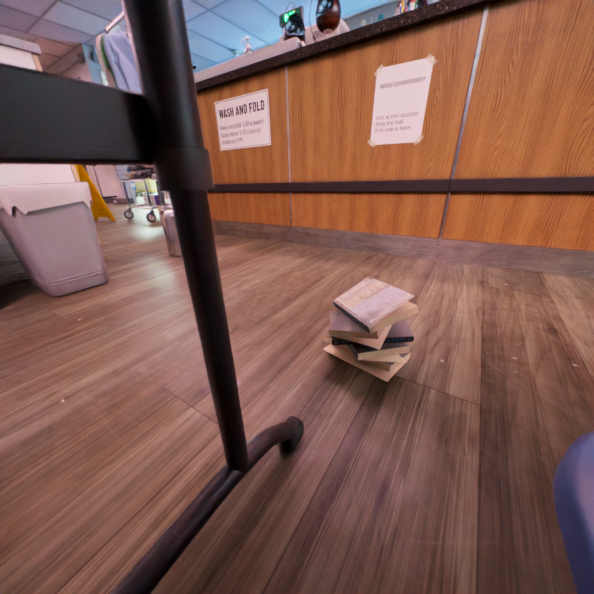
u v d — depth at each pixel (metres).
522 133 0.936
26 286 1.100
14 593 0.272
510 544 0.294
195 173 0.168
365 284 0.620
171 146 0.160
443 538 0.301
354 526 0.314
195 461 0.393
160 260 1.390
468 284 0.962
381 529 0.311
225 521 0.323
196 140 0.166
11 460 0.404
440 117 1.044
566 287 0.910
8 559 0.297
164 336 0.711
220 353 0.230
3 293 1.037
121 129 0.155
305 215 1.542
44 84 0.125
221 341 0.227
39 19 3.414
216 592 0.268
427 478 0.360
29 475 0.382
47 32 3.713
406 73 1.052
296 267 1.207
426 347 0.628
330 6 1.209
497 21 0.875
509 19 0.859
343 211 1.405
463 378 0.530
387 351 0.520
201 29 3.786
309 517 0.324
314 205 1.486
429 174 1.133
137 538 0.311
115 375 0.574
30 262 0.953
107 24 3.579
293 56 1.232
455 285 0.958
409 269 1.131
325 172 1.383
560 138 0.891
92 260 1.038
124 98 0.153
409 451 0.396
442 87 1.009
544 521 0.312
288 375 0.556
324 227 1.501
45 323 0.800
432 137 1.081
